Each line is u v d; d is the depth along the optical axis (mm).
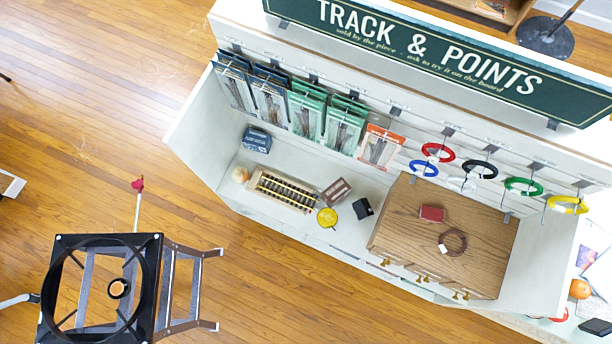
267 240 2229
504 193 1185
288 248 2213
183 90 2549
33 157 2409
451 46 875
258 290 2141
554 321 1251
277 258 2196
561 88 847
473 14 2638
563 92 855
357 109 1115
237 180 1679
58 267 1343
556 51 2584
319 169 1753
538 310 1072
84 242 1352
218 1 1096
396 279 2037
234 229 2251
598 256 1347
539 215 1292
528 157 1026
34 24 2731
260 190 1704
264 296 2131
